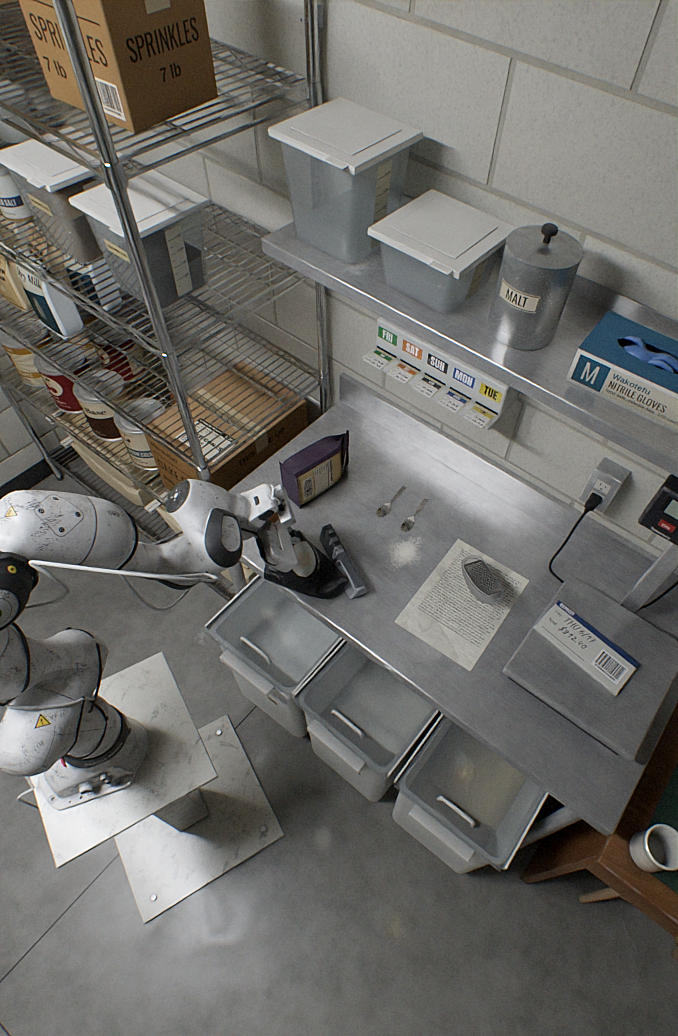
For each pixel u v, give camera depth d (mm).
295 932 1800
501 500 1633
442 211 1054
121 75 905
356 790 2035
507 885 1912
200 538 1069
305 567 1367
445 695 1315
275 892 1853
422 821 1480
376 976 1755
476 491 1644
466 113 1041
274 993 1715
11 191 1370
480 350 1015
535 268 900
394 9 1004
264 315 1786
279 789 2018
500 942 1825
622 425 939
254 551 1482
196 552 1073
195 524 1074
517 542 1559
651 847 1293
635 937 1860
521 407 1405
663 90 852
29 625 2272
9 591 767
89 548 871
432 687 1323
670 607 1485
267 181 1428
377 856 1929
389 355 1432
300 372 1866
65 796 1242
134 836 1897
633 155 928
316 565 1394
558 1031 1717
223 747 2068
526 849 1974
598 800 1217
